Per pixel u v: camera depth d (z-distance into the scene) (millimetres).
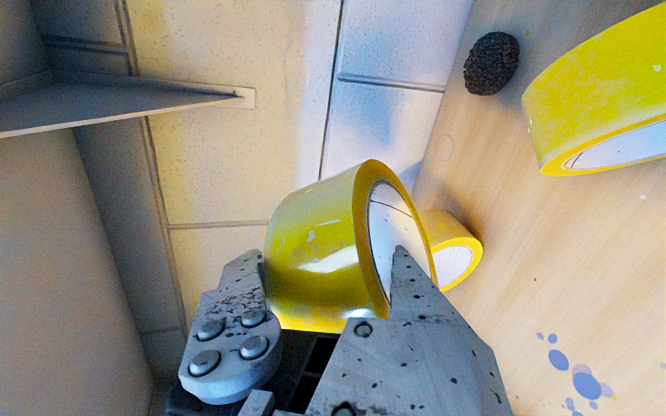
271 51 301
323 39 309
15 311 204
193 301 450
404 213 179
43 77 239
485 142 324
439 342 60
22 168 216
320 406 50
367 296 102
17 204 209
